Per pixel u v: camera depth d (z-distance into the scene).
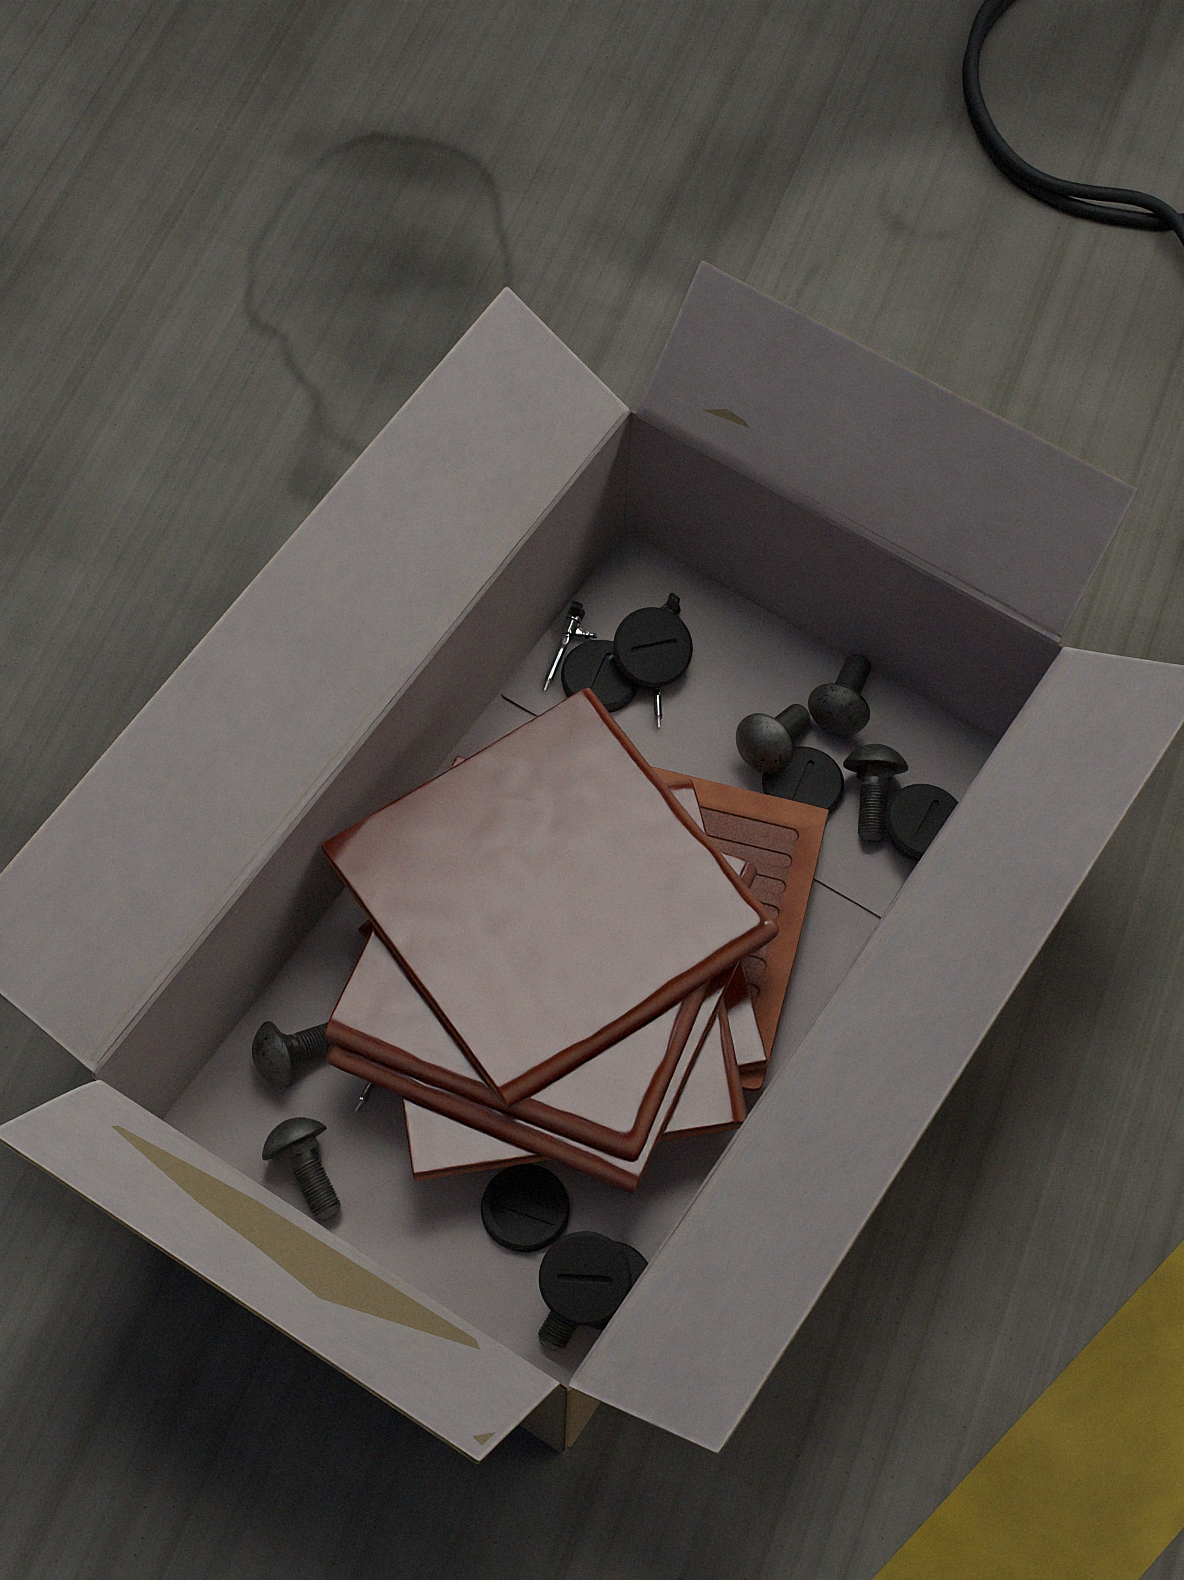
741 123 1.480
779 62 1.502
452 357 1.213
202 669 1.135
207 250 1.430
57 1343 1.143
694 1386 1.002
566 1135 1.139
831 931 1.242
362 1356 0.985
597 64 1.499
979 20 1.499
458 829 1.187
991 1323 1.155
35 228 1.435
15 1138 1.017
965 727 1.294
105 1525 1.107
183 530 1.344
